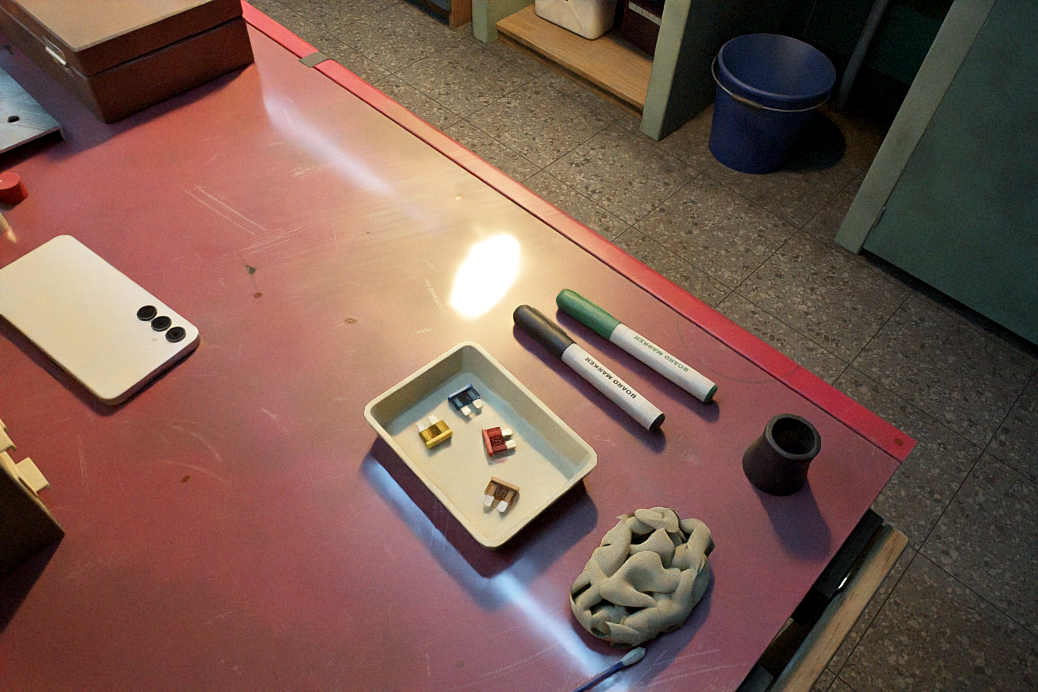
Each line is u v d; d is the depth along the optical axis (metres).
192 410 0.514
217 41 0.730
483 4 2.297
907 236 1.728
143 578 0.442
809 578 0.461
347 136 0.705
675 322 0.583
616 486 0.494
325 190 0.658
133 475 0.483
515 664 0.423
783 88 2.073
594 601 0.430
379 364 0.545
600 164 2.045
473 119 2.143
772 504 0.491
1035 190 1.485
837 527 0.483
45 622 0.425
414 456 0.497
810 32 2.248
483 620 0.437
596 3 2.219
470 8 2.434
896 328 1.731
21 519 0.424
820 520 0.486
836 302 1.772
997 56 1.403
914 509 1.448
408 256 0.613
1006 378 1.656
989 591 1.354
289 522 0.468
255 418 0.513
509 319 0.577
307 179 0.665
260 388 0.528
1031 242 1.545
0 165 0.658
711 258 1.843
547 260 0.618
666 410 0.532
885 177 1.708
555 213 0.653
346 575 0.449
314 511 0.473
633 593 0.426
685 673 0.424
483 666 0.421
